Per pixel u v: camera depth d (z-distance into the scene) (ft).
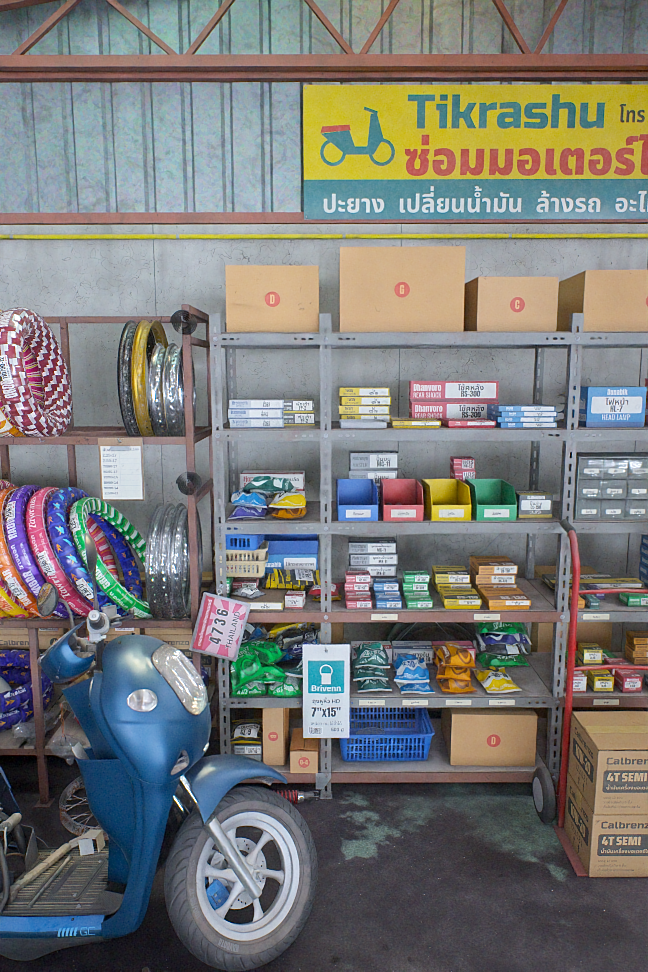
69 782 9.833
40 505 8.680
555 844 8.521
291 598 9.109
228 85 11.247
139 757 6.251
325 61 10.700
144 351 8.261
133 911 6.315
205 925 6.501
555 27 11.046
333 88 11.014
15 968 6.756
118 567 12.235
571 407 8.634
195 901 6.536
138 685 6.381
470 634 11.732
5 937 6.462
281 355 11.666
